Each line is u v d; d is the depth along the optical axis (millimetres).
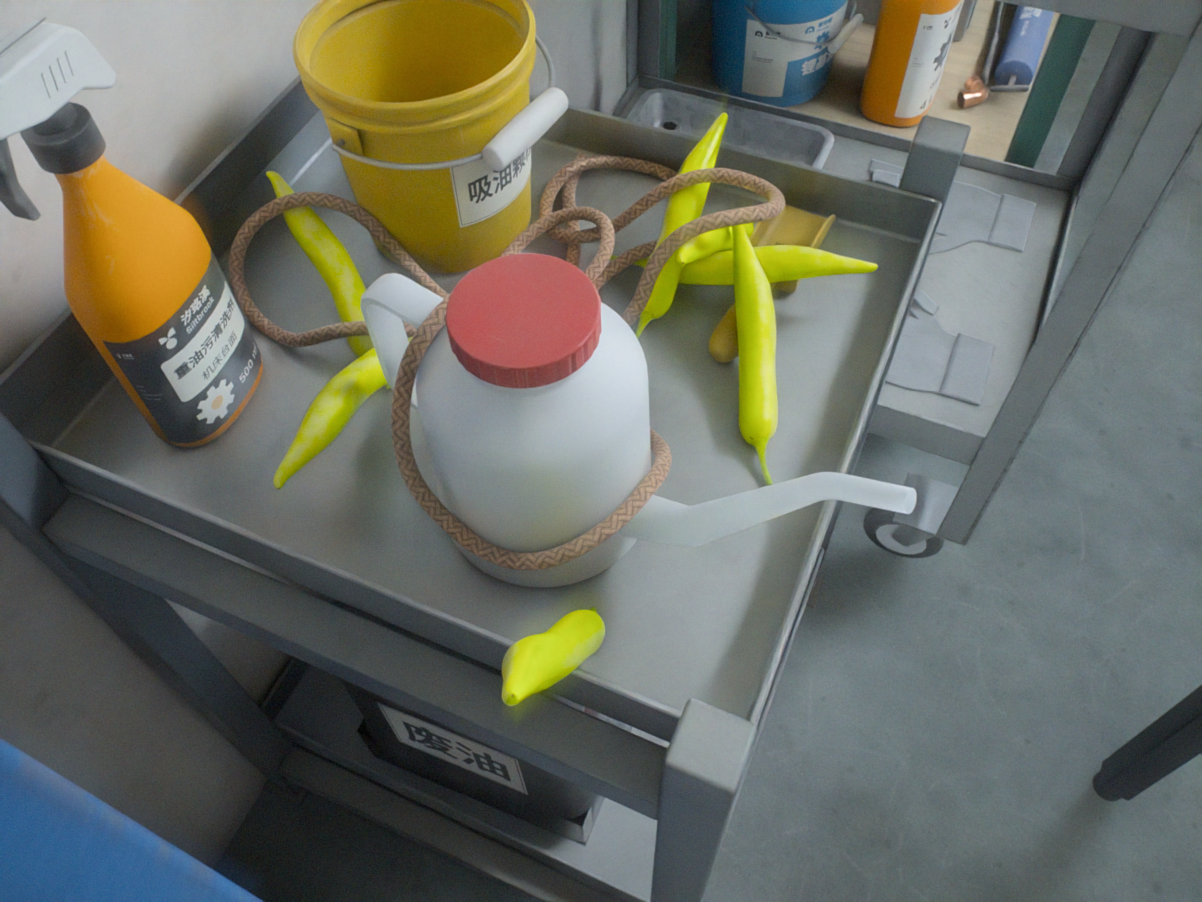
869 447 1378
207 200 703
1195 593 1236
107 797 862
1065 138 1740
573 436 486
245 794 1098
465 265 730
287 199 684
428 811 1024
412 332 668
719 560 592
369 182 670
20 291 610
